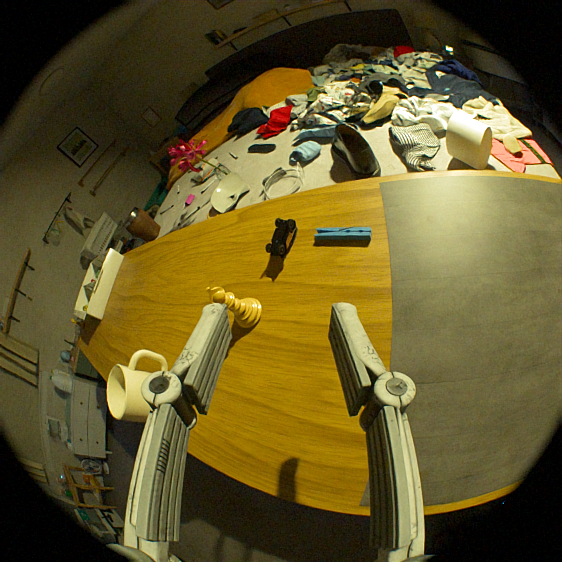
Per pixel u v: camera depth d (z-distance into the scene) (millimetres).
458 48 545
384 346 192
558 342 68
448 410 130
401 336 186
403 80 598
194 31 994
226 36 1094
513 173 157
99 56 770
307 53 1234
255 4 734
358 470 143
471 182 199
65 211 1440
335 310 116
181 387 71
